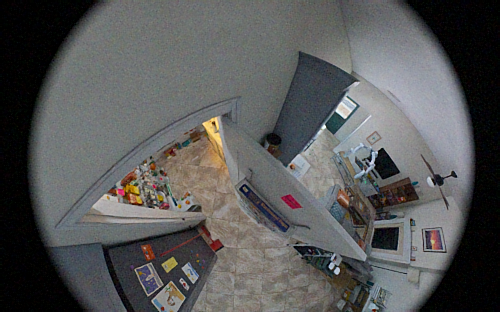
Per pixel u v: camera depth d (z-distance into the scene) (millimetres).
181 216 988
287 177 298
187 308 262
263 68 310
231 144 473
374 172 2133
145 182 1109
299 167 1653
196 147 2641
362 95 1537
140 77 101
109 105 81
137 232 406
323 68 299
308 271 1381
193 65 168
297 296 1042
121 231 269
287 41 234
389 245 950
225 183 2274
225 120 388
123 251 250
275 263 1503
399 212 1250
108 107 81
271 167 324
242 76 294
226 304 895
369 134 1902
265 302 983
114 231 222
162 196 1389
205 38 126
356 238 1403
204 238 1617
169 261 554
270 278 1312
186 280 515
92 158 87
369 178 2193
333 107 414
